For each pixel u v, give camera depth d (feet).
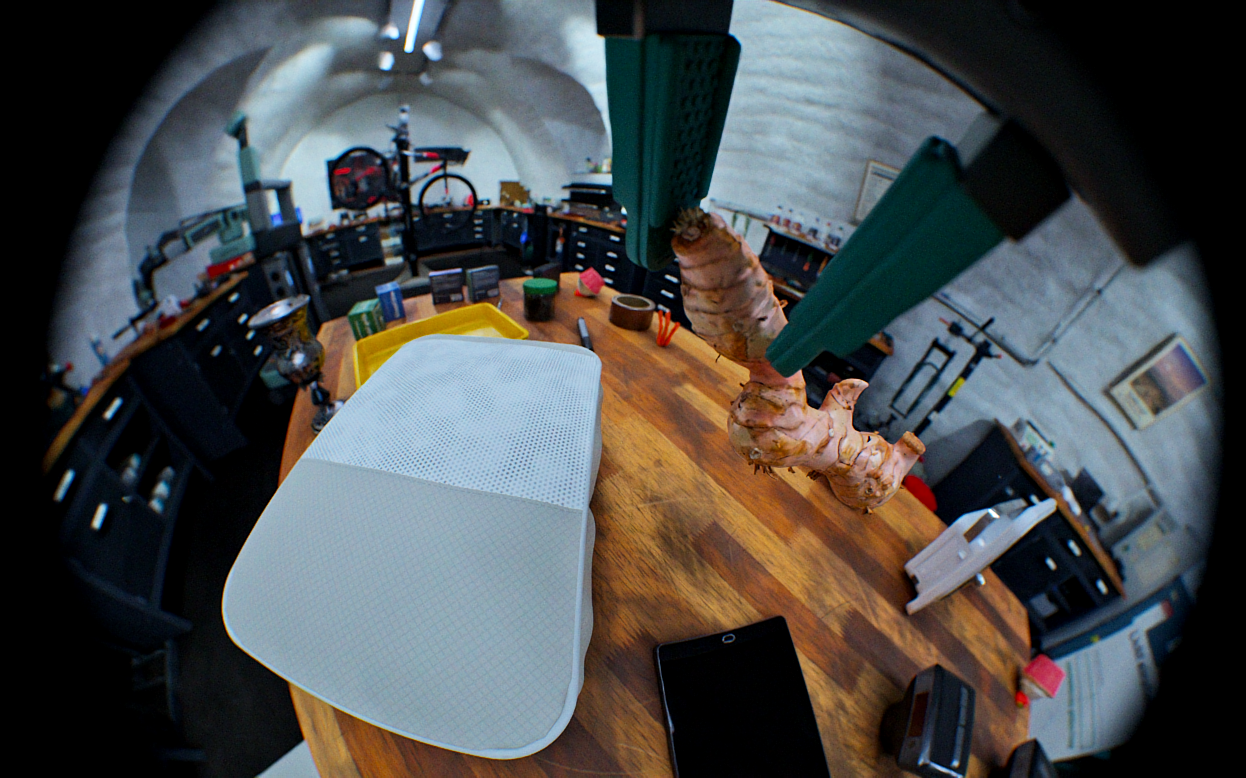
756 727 0.409
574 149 10.115
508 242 13.969
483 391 0.619
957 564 0.541
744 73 3.311
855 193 4.056
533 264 9.483
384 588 0.275
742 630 0.604
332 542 0.288
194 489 1.564
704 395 1.433
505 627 0.301
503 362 0.715
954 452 4.639
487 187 13.597
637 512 0.874
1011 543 0.354
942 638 0.548
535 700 0.244
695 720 0.426
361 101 5.427
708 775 0.324
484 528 0.390
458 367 0.667
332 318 6.437
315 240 7.549
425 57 4.218
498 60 5.058
